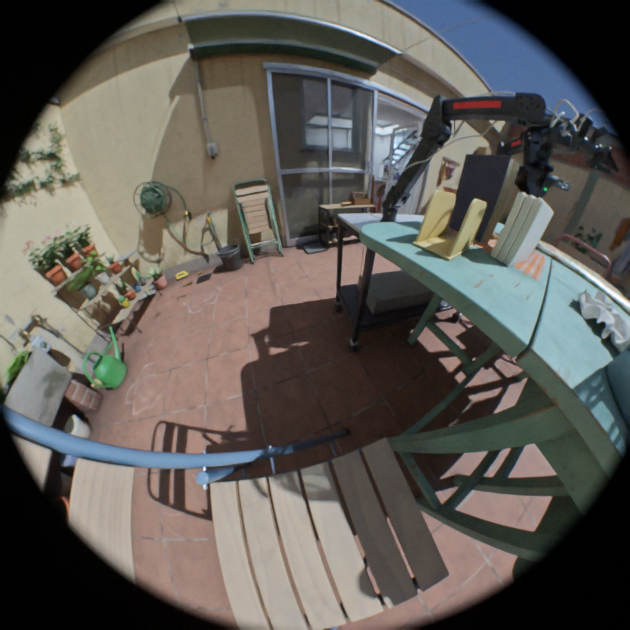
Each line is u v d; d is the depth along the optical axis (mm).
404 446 347
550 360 61
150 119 610
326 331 1005
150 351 848
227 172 1276
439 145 306
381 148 4705
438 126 253
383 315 800
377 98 1219
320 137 1338
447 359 789
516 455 232
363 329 764
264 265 1718
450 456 430
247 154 1242
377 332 981
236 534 112
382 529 124
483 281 143
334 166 1654
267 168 1414
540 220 124
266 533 122
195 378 741
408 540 102
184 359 828
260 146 1238
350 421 608
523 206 126
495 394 577
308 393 714
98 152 489
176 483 342
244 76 714
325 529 132
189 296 1344
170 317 1121
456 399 612
